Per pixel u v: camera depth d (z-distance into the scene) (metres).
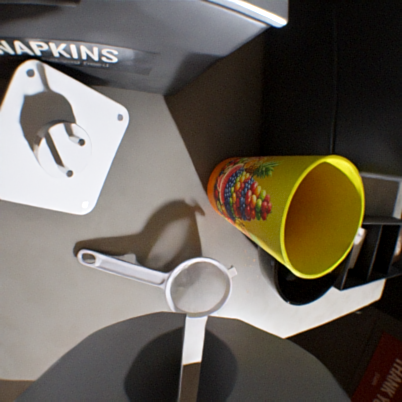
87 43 0.109
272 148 0.236
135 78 0.167
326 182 0.179
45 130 0.130
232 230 0.270
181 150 0.233
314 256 0.172
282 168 0.150
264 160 0.181
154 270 0.231
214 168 0.249
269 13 0.075
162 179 0.232
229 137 0.248
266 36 0.240
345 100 0.153
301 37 0.186
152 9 0.079
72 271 0.218
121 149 0.214
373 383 0.792
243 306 0.299
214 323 0.090
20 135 0.131
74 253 0.216
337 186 0.170
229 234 0.270
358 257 0.328
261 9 0.073
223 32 0.093
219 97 0.236
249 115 0.251
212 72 0.228
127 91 0.205
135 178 0.223
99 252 0.224
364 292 0.412
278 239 0.136
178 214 0.245
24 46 0.105
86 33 0.098
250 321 0.309
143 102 0.212
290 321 0.340
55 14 0.079
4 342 0.203
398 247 0.354
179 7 0.077
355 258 0.322
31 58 0.123
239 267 0.284
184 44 0.109
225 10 0.077
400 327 0.734
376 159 0.134
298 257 0.175
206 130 0.238
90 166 0.175
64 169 0.132
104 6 0.077
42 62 0.131
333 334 1.048
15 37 0.095
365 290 0.412
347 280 0.313
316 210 0.196
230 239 0.271
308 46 0.180
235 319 0.100
